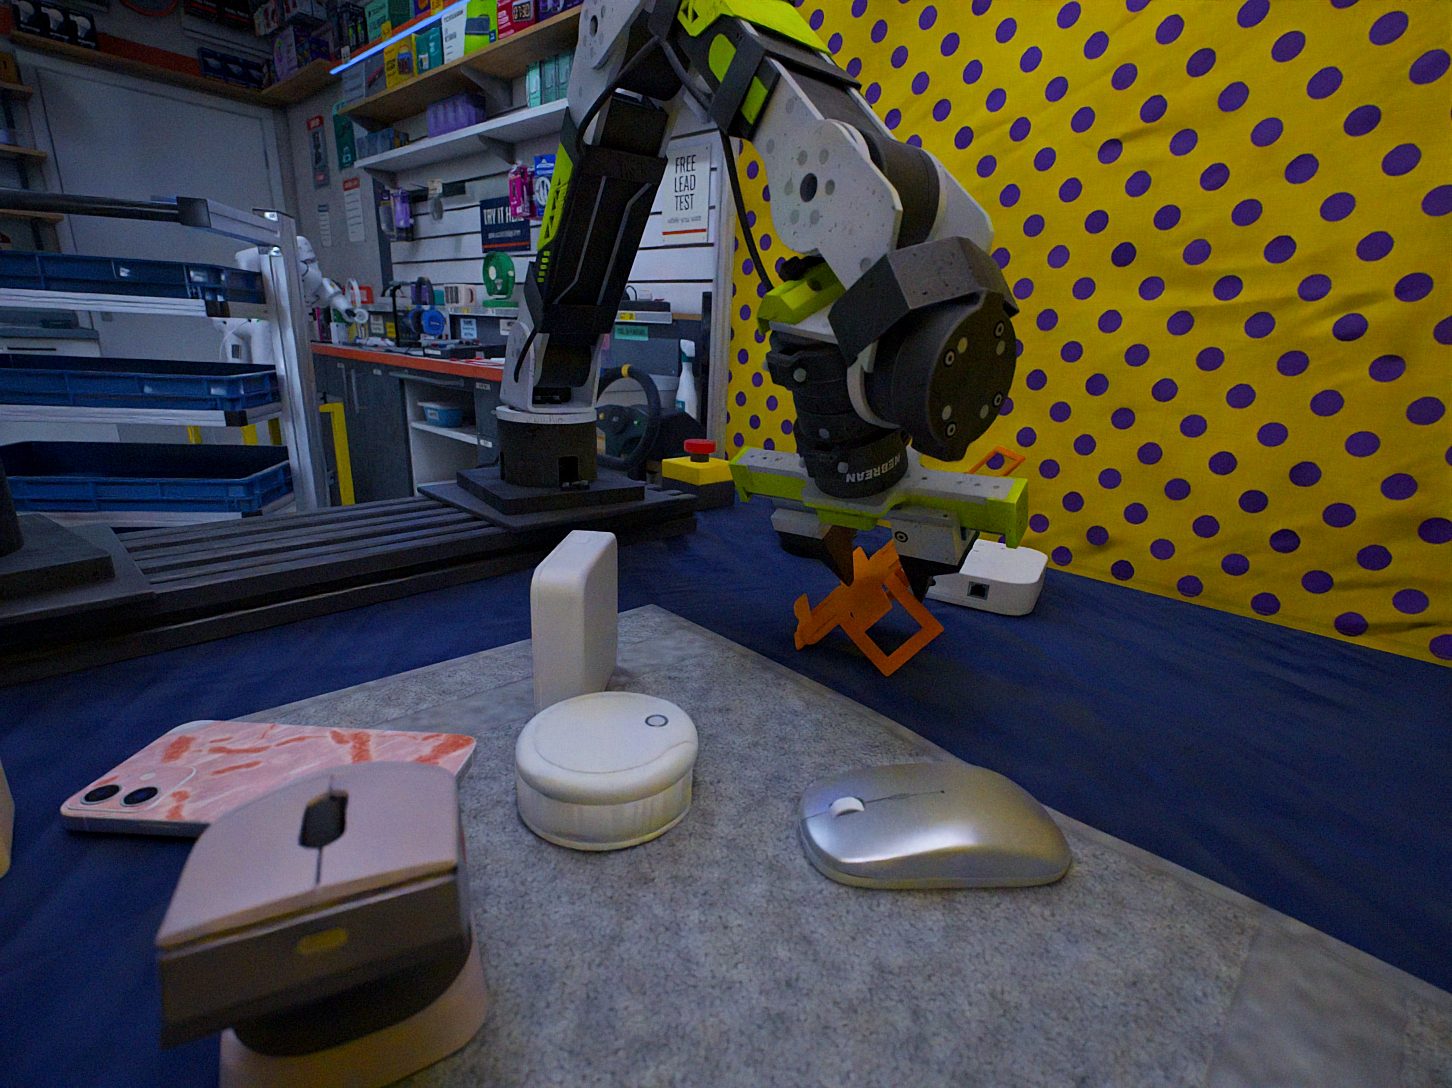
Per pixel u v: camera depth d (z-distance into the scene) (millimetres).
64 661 392
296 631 465
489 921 243
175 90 3555
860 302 298
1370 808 340
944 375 285
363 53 2863
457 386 2240
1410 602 519
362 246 3595
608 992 219
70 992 214
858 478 379
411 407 2570
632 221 534
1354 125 492
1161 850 303
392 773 192
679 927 245
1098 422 641
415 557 528
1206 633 549
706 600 560
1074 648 507
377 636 464
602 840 276
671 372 2090
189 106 3620
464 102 2497
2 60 2997
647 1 396
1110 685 453
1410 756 389
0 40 3104
